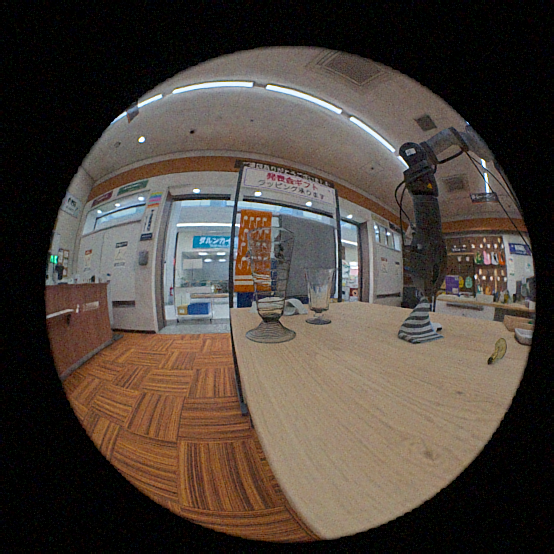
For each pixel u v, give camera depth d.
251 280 0.837
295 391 0.140
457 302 0.943
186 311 2.929
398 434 0.062
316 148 2.243
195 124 1.124
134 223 1.619
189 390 0.902
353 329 0.357
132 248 1.677
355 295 5.198
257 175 0.812
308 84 0.617
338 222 1.068
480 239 2.151
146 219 1.697
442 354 0.157
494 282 1.752
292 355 0.228
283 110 1.235
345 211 3.452
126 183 1.237
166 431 0.432
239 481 0.282
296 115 1.357
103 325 0.951
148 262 1.833
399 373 0.147
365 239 3.989
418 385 0.112
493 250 1.572
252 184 0.807
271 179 0.851
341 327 0.379
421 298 0.295
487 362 0.068
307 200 3.064
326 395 0.131
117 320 1.552
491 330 0.143
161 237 2.111
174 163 1.697
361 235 4.113
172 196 2.156
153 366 1.056
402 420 0.075
